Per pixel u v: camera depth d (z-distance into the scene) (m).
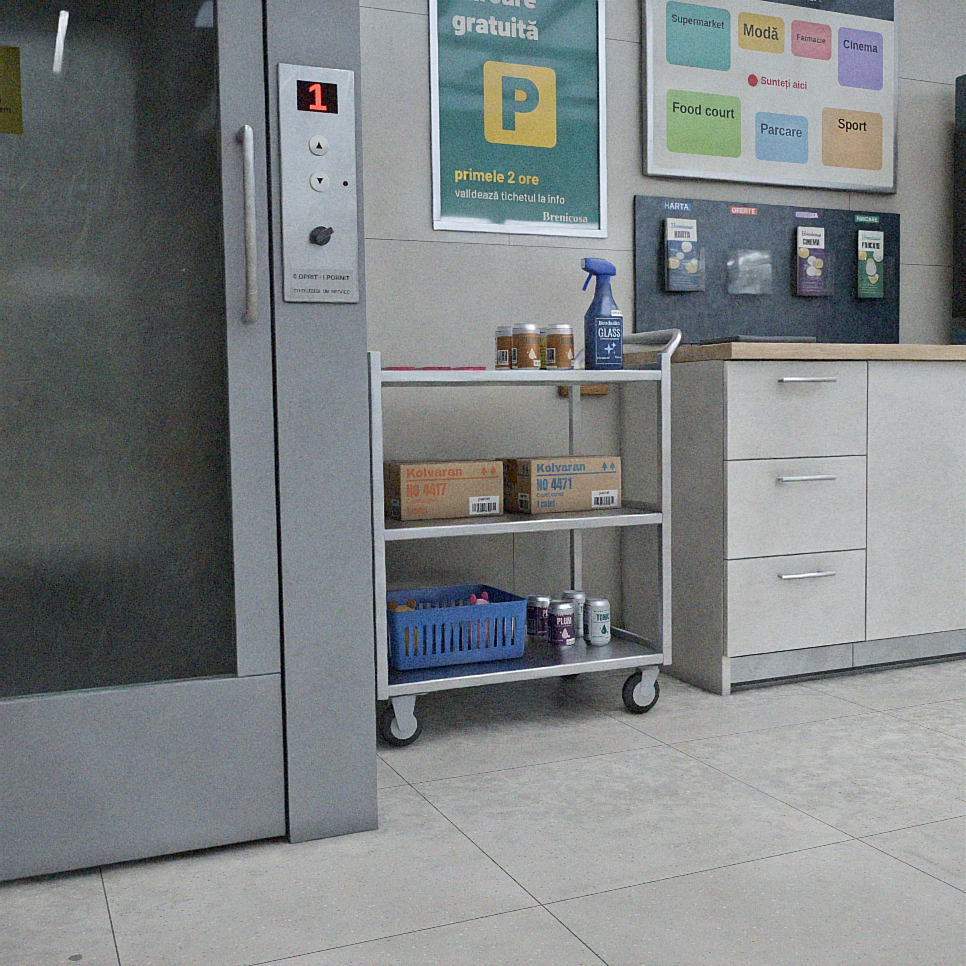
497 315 3.110
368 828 1.980
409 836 1.952
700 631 2.940
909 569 3.057
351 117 1.886
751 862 1.817
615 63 3.210
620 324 2.709
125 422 2.718
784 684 2.969
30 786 1.758
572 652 2.707
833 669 3.036
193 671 2.817
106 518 2.713
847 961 1.488
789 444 2.874
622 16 3.210
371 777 1.976
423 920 1.629
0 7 2.557
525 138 3.111
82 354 2.670
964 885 1.715
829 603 2.955
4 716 1.737
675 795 2.136
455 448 3.083
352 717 1.956
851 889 1.709
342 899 1.704
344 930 1.602
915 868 1.782
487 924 1.614
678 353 2.982
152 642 2.773
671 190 3.307
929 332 3.729
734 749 2.416
